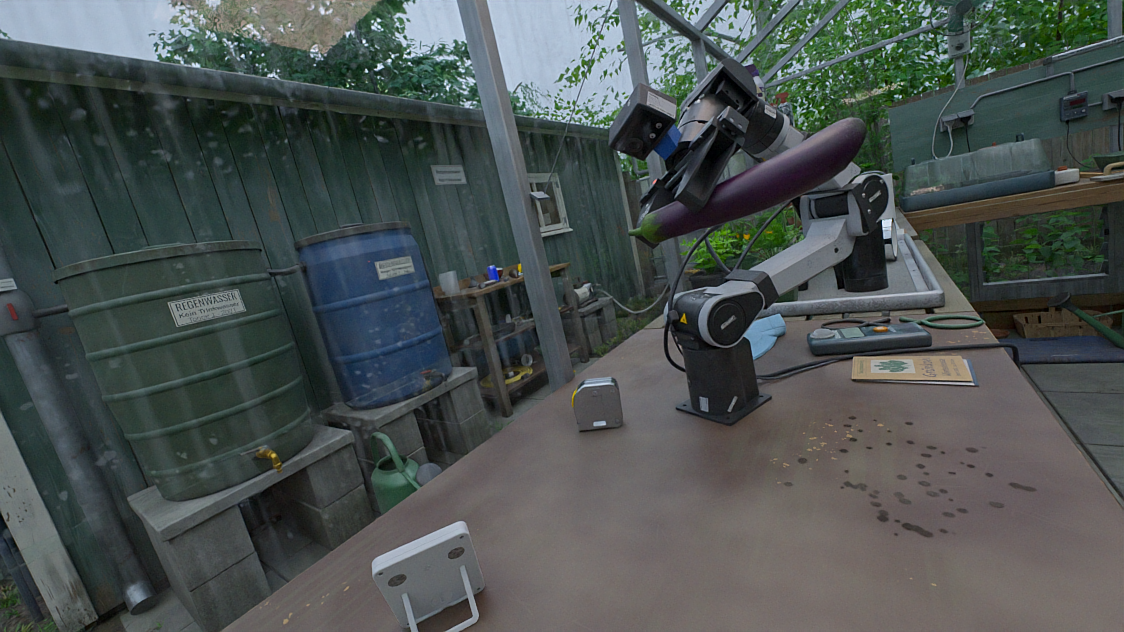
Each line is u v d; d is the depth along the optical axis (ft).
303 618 1.171
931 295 2.405
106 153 5.746
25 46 4.528
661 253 13.258
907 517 1.053
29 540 4.931
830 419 1.551
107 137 5.778
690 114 1.547
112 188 5.764
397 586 0.965
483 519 1.428
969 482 1.118
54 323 5.264
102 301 4.397
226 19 23.558
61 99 5.463
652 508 1.294
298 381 5.769
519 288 12.105
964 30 7.122
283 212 7.411
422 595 1.022
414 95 23.222
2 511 4.800
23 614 5.971
